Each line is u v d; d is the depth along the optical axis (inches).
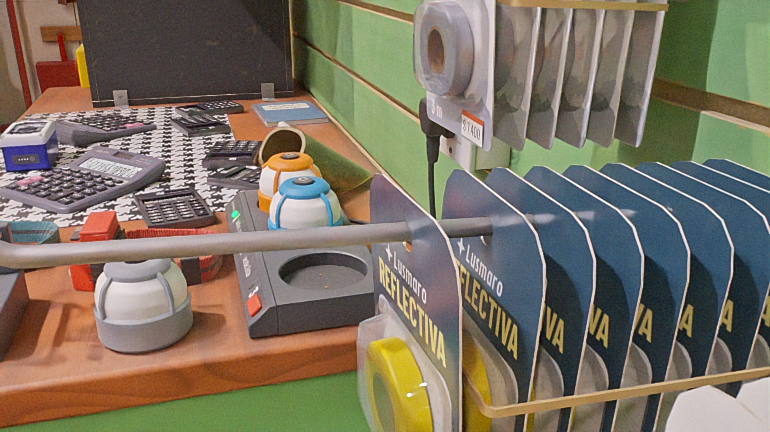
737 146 11.78
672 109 13.27
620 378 7.71
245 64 50.25
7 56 109.71
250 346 19.14
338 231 7.55
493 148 20.00
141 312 18.28
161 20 47.59
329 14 43.33
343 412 20.76
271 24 49.76
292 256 22.29
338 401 20.56
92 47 46.96
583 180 9.25
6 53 109.52
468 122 12.09
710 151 12.41
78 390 17.80
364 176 31.78
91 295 21.96
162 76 48.92
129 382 18.13
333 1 41.81
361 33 35.99
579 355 7.41
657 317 7.93
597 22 11.36
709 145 12.42
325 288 21.27
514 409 7.29
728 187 9.07
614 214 7.63
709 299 7.91
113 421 18.67
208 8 48.17
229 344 19.23
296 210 22.76
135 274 18.29
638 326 8.28
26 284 21.42
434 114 13.66
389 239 7.73
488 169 22.29
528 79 11.37
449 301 6.92
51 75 110.16
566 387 7.72
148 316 18.41
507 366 7.84
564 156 17.35
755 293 8.00
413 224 7.61
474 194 8.45
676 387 7.89
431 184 21.38
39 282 22.82
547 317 8.04
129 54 47.79
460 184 8.87
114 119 42.87
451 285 6.80
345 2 40.88
